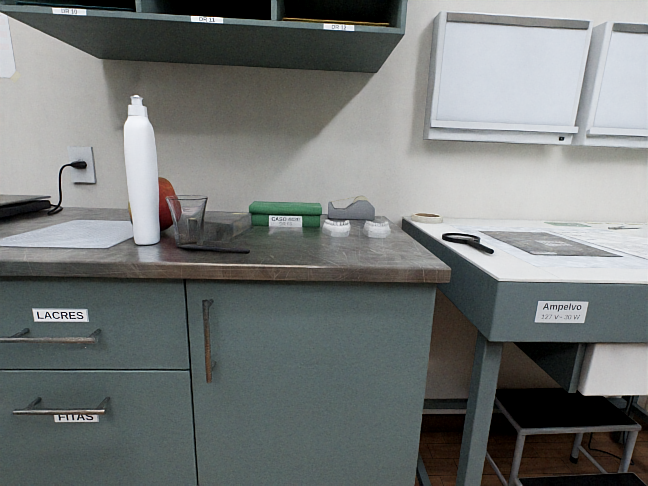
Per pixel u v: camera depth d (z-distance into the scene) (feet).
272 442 2.329
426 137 3.658
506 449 4.411
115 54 3.262
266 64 3.418
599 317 1.970
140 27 2.539
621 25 3.421
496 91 3.521
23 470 2.282
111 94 3.550
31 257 1.944
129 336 2.105
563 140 3.662
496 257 2.306
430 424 4.611
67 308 2.045
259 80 3.590
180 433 2.278
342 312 2.139
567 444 4.526
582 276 1.964
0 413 2.179
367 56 3.039
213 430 2.285
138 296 2.050
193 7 3.113
